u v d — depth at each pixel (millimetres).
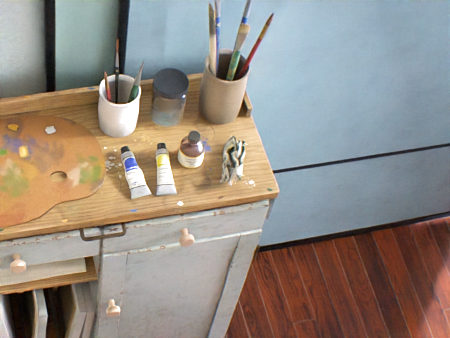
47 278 1868
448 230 2600
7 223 1639
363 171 2298
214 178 1713
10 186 1687
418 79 2014
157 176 1700
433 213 2582
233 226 1772
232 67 1649
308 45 1844
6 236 1642
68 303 2202
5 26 1727
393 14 1809
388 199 2450
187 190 1696
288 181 2263
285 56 1860
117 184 1701
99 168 1715
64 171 1710
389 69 1962
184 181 1708
